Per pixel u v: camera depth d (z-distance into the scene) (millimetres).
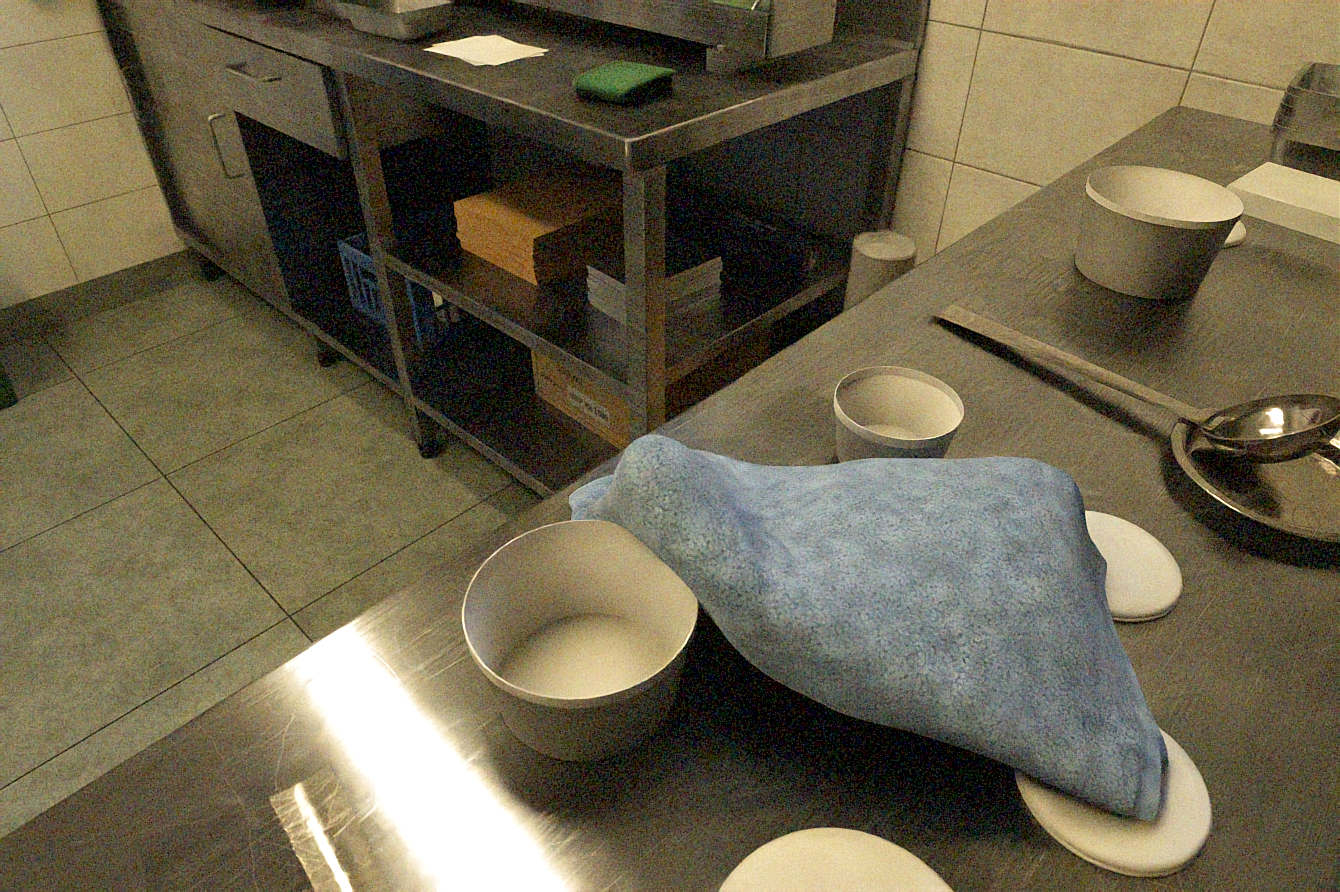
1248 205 800
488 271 1469
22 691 1358
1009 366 581
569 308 1369
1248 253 735
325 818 317
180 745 344
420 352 1857
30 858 305
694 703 365
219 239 2152
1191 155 938
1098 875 307
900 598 322
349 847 308
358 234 1937
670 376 1244
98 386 2054
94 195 2202
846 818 324
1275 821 323
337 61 1297
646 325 1102
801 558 341
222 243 2150
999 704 310
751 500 392
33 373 2096
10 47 1936
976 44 1255
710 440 511
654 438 337
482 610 355
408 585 416
